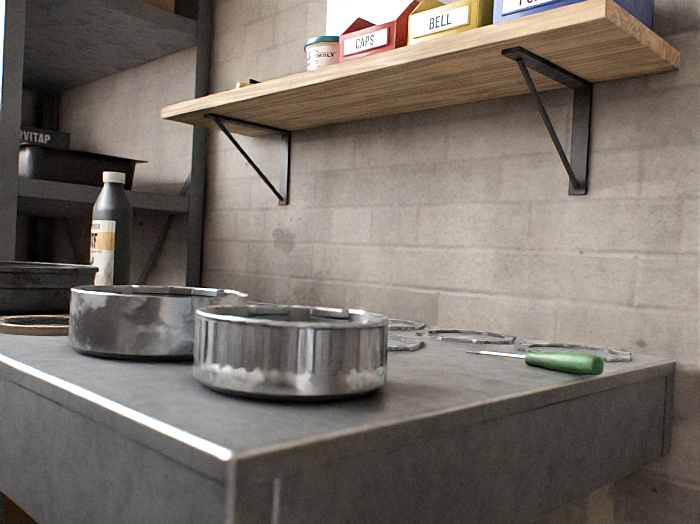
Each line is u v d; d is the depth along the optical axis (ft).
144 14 4.539
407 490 1.377
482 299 3.211
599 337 2.793
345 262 3.891
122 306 1.835
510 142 3.123
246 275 4.582
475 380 1.828
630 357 2.399
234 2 4.770
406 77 2.887
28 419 1.671
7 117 3.933
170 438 1.174
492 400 1.601
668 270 2.602
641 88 2.695
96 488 1.385
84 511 1.424
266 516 1.107
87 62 5.673
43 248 7.021
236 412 1.322
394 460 1.342
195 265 4.908
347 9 3.922
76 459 1.460
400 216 3.597
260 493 1.095
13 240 3.989
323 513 1.203
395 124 3.640
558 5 2.224
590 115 2.837
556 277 2.939
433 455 1.437
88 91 6.517
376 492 1.307
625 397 2.192
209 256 4.916
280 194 4.308
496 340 2.713
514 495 1.697
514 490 1.695
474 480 1.559
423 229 3.481
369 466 1.288
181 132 5.246
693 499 2.517
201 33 4.852
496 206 3.168
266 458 1.098
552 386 1.823
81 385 1.502
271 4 4.459
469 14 2.475
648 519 2.632
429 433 1.419
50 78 6.289
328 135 4.024
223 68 4.848
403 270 3.572
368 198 3.771
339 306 3.917
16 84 3.960
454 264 3.334
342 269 3.907
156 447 1.209
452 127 3.365
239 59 4.708
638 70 2.620
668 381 2.482
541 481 1.798
